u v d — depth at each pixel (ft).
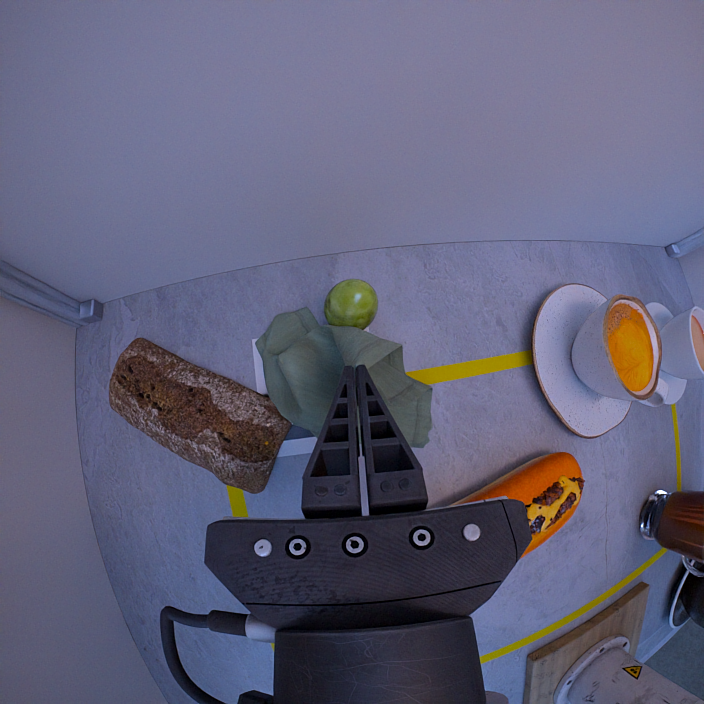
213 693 0.565
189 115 0.335
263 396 0.764
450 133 0.469
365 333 0.661
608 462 0.813
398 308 0.861
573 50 0.251
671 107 0.289
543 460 0.705
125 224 0.518
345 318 0.689
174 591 0.650
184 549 0.685
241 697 0.173
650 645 0.629
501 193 0.671
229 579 0.241
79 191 0.378
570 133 0.444
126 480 0.708
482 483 0.780
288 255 0.839
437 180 0.610
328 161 0.513
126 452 0.725
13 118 0.175
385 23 0.249
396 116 0.423
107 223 0.491
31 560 0.378
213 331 0.813
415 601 0.216
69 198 0.380
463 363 0.843
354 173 0.559
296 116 0.394
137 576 0.646
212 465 0.666
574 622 0.684
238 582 0.237
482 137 0.479
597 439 0.826
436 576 0.233
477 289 0.893
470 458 0.792
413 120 0.434
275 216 0.651
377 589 0.229
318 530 0.279
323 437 0.399
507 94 0.369
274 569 0.246
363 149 0.495
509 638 0.673
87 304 0.741
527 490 0.650
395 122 0.436
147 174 0.417
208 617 0.235
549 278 0.926
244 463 0.670
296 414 0.700
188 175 0.457
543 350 0.818
